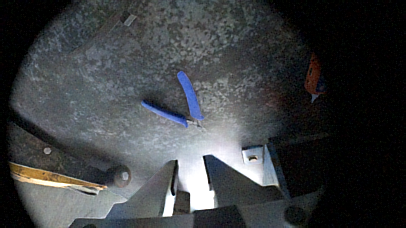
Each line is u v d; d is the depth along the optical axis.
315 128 0.241
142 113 0.263
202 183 0.510
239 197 0.053
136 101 0.242
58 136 0.359
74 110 0.274
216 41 0.158
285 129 0.257
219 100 0.224
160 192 0.071
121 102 0.247
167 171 0.092
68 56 0.180
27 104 0.271
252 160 0.323
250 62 0.172
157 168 0.446
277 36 0.142
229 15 0.135
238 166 0.386
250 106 0.226
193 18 0.142
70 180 0.368
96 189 0.442
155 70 0.195
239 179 0.067
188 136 0.303
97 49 0.177
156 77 0.203
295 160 0.284
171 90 0.218
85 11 0.140
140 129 0.301
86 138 0.351
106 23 0.146
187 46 0.167
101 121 0.292
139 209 0.060
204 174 0.447
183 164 0.407
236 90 0.206
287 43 0.146
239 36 0.150
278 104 0.215
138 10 0.140
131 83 0.215
